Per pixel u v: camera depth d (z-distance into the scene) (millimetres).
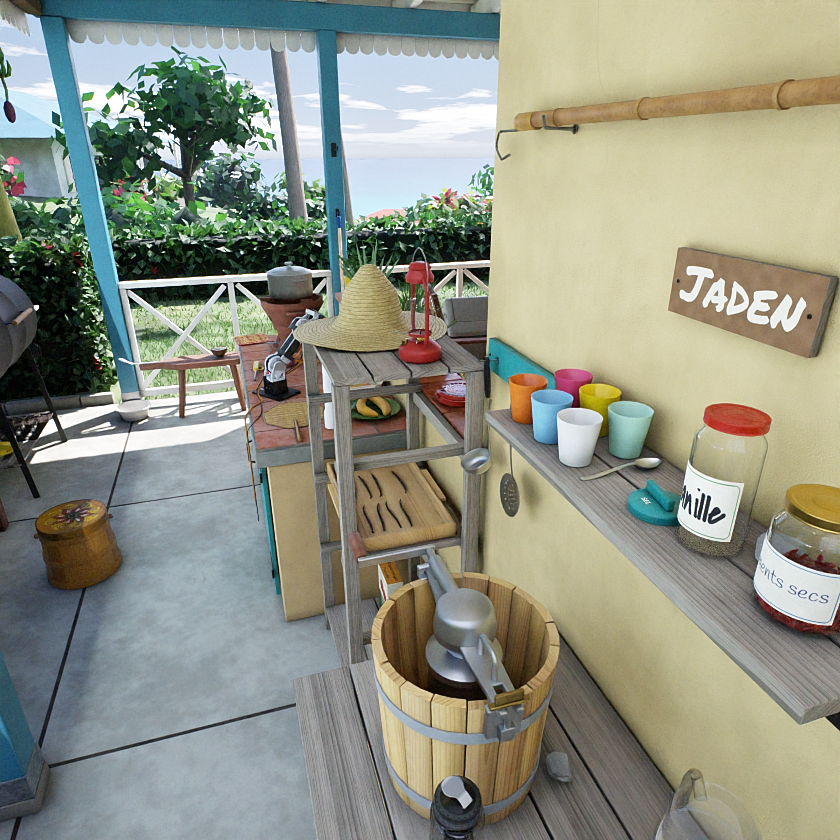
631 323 1002
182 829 1732
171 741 1991
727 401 826
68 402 4584
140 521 3182
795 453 733
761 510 793
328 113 4171
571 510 1271
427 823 994
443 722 875
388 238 8761
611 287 1042
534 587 1495
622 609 1135
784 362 732
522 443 1007
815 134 659
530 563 1500
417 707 883
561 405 963
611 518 800
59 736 2011
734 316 775
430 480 2026
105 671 2262
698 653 947
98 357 4631
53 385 4692
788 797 811
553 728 1156
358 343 1677
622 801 1026
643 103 839
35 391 4618
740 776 892
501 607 1111
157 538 3041
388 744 1008
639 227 953
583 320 1138
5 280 3612
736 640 600
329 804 1023
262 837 1711
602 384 1045
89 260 4684
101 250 4077
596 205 1054
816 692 542
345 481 1563
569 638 1352
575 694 1229
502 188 1388
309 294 3155
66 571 2654
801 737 778
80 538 2625
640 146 927
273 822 1749
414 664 1148
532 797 1036
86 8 3579
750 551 734
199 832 1724
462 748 893
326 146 4247
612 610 1168
